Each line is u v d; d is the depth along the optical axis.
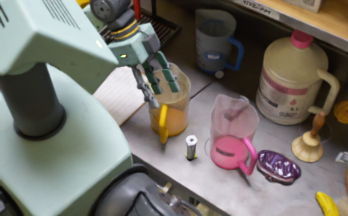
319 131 1.280
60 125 0.705
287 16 0.979
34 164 0.665
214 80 1.397
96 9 0.997
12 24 0.499
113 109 1.328
